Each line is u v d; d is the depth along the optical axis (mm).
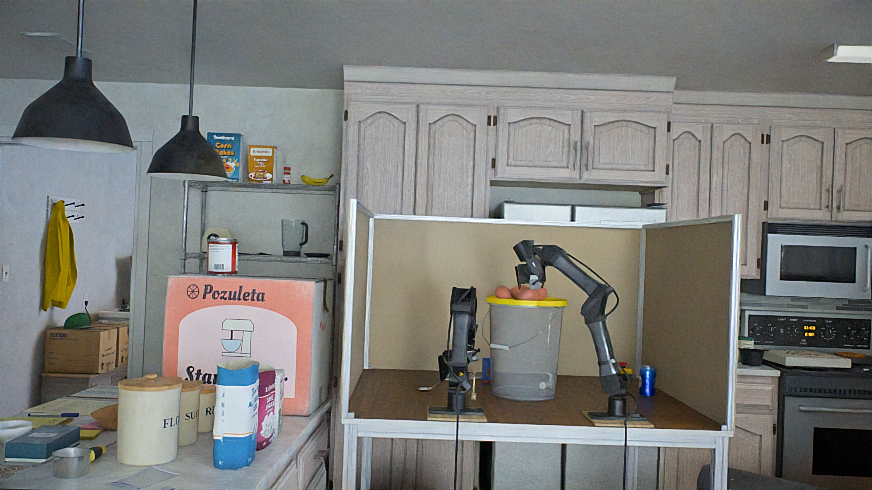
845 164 4361
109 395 2718
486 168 4132
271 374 2128
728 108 4396
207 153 2482
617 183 4114
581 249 3617
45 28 3622
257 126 4780
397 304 3594
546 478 3889
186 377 2544
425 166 4119
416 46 3684
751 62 3736
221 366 1976
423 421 2524
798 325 4577
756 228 4359
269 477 1895
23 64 4407
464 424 2527
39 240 5629
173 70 4410
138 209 4780
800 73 3913
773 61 3701
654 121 4092
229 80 4622
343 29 3444
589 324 2670
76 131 1675
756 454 4063
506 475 3894
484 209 4129
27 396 5550
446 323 3599
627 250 3622
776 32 3236
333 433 4133
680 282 3110
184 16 3341
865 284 4282
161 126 4794
